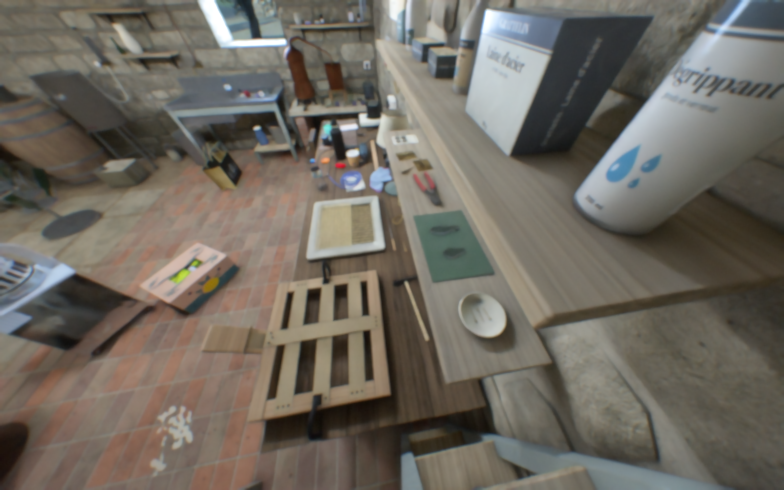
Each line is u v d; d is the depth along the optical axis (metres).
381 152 1.707
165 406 1.356
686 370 0.210
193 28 2.487
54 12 2.249
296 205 2.631
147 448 1.232
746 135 0.093
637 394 0.271
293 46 2.486
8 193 2.649
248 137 3.460
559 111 0.189
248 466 1.180
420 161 0.810
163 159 3.397
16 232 2.374
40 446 1.242
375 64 3.008
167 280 1.707
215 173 2.616
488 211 0.164
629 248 0.139
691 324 0.202
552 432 0.411
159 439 1.256
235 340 0.693
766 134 0.092
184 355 1.550
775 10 0.077
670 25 0.193
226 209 2.590
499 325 0.405
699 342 0.198
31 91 2.658
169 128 3.180
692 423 0.210
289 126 3.433
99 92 2.631
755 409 0.172
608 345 0.300
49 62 2.501
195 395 1.393
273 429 0.630
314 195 1.354
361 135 1.908
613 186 0.135
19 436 1.259
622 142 0.129
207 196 2.761
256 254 2.140
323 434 0.622
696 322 0.198
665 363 0.225
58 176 2.823
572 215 0.160
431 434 1.171
